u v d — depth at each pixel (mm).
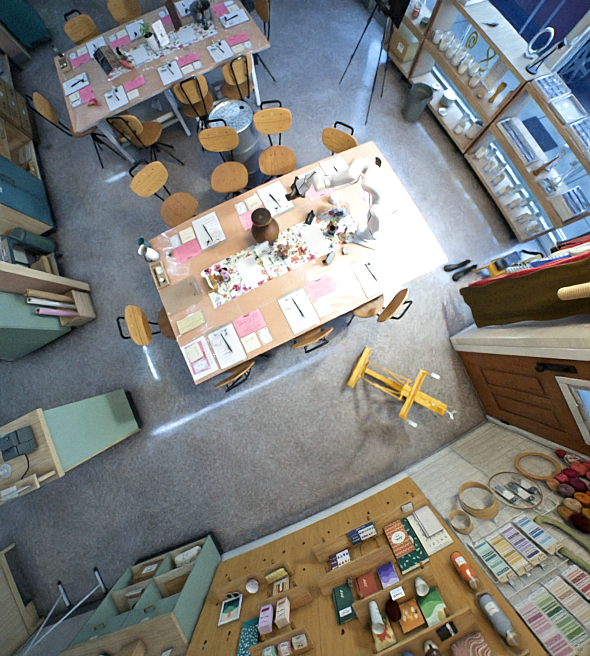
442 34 2001
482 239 2381
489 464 1692
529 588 913
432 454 2138
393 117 2578
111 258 2434
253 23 1884
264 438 2192
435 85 2451
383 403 2209
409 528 1450
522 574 974
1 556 1945
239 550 2022
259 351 1534
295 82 2663
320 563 1515
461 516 1420
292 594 1282
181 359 2292
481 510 1298
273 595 1292
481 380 2036
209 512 2113
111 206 2510
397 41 2411
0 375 2305
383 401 2211
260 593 1473
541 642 738
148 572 1849
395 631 975
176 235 1638
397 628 983
